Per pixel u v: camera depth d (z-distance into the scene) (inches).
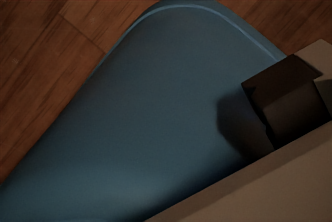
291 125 3.53
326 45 3.80
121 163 3.33
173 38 5.38
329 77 3.36
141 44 5.33
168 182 3.26
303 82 3.50
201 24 5.88
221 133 4.06
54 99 7.35
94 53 7.13
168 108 4.04
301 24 6.67
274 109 3.50
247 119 4.55
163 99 4.16
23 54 7.27
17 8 7.14
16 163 7.65
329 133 2.07
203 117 4.11
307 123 3.54
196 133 3.86
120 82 4.48
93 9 7.00
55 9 7.07
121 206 3.20
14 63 7.32
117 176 3.25
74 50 7.16
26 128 7.51
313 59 3.72
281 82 3.67
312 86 3.47
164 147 3.56
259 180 2.00
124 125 3.75
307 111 3.51
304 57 3.83
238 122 4.39
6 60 7.33
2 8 7.17
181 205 2.19
